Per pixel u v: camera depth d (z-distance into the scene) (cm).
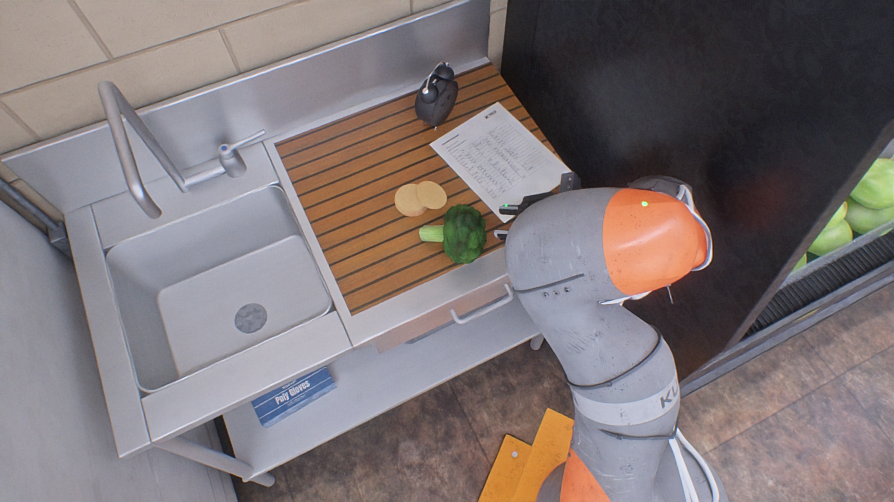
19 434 93.7
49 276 126.7
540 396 202.0
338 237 128.5
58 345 117.5
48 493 94.4
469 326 190.2
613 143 126.6
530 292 70.8
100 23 103.4
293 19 120.5
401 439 195.2
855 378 205.4
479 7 138.8
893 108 68.8
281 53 125.9
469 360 184.9
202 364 139.5
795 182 86.0
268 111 134.5
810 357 208.8
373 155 139.0
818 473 190.8
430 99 131.0
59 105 112.3
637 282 63.6
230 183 135.5
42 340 112.5
